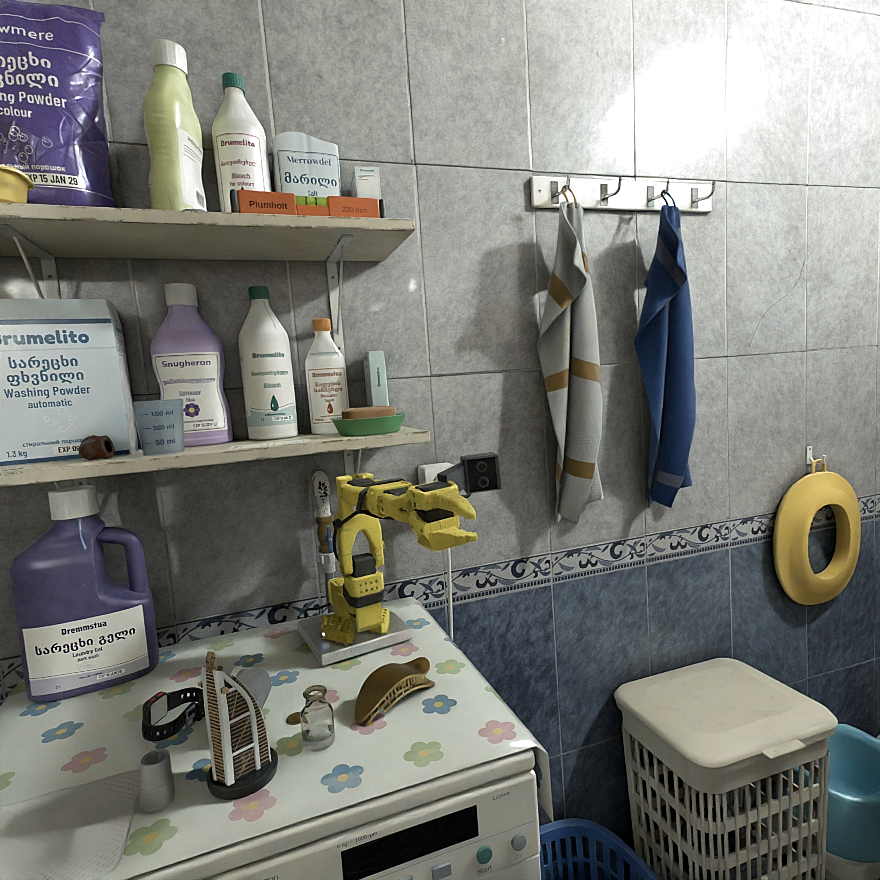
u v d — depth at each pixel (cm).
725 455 138.6
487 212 113.1
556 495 123.6
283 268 101.1
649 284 120.1
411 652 83.4
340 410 99.1
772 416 142.6
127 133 91.8
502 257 115.0
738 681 128.7
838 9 138.7
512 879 61.2
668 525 134.5
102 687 79.3
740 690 125.1
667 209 118.2
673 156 126.7
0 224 72.7
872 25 142.7
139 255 91.4
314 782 57.5
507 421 118.3
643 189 123.4
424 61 106.6
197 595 100.6
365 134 104.1
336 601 88.4
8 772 63.4
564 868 131.9
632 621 133.1
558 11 114.8
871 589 159.4
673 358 120.9
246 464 101.6
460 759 59.3
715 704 120.6
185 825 53.3
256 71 97.3
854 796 128.7
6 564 90.9
